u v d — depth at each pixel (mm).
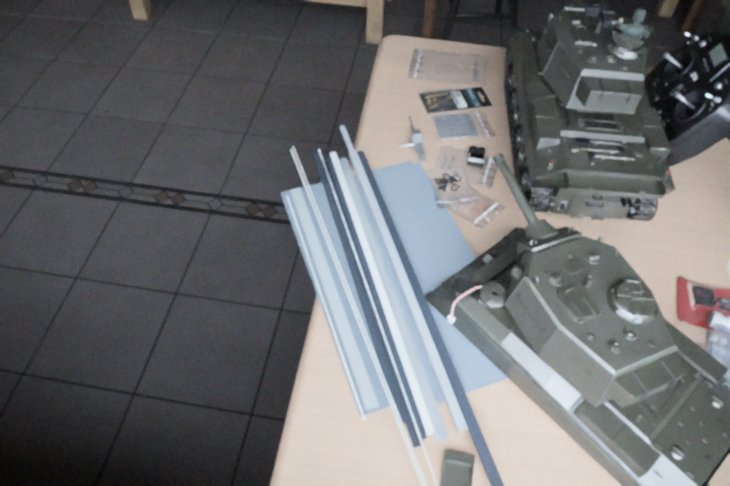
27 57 2226
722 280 705
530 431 577
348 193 762
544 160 682
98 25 2379
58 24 2379
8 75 2145
